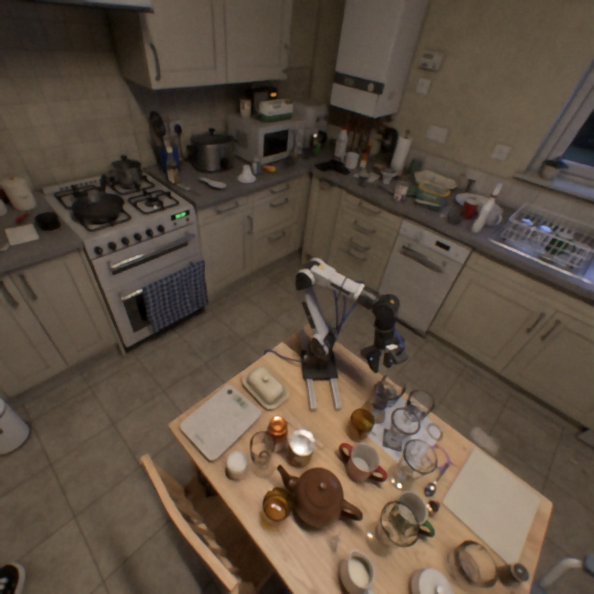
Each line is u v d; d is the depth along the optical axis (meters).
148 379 1.996
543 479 1.766
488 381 2.211
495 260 1.795
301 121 2.317
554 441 1.933
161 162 2.033
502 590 0.821
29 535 1.403
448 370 2.251
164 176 2.033
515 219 2.013
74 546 1.386
